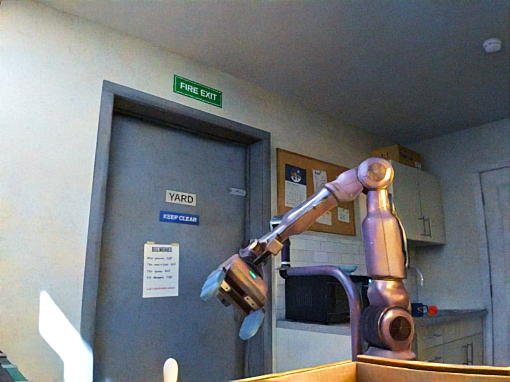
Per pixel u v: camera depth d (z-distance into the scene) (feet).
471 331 9.587
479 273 10.498
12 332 5.138
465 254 10.888
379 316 2.417
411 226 10.200
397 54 7.728
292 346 7.651
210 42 7.388
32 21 6.039
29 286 5.412
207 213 8.144
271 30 7.032
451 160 11.614
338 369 1.248
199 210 8.034
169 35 7.177
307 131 9.843
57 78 6.179
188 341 7.372
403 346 2.389
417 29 6.920
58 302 5.621
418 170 10.979
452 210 11.373
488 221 10.534
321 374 1.199
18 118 5.704
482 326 10.084
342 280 3.317
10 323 5.147
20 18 5.914
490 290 10.168
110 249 6.765
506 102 9.586
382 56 7.809
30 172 5.695
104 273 6.629
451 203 11.427
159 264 7.279
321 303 7.339
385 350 2.399
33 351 5.262
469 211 10.988
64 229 5.864
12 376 2.540
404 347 2.393
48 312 5.506
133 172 7.280
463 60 7.835
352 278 7.705
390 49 7.566
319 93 9.346
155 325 7.026
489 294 10.149
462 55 7.657
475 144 11.120
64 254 5.800
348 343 6.708
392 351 2.386
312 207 2.687
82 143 6.263
